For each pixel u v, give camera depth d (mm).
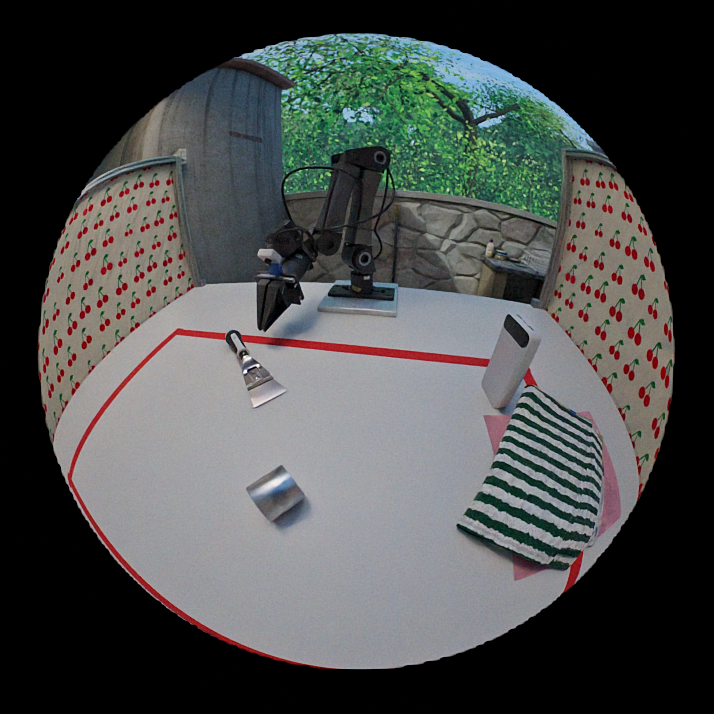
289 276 460
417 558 187
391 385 405
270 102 1073
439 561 181
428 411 356
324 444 312
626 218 202
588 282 433
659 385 154
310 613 134
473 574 160
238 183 1152
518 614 82
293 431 329
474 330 551
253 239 1475
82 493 136
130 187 399
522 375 300
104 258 407
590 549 109
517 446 243
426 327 560
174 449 283
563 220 479
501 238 1675
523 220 1525
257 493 207
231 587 144
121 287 510
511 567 153
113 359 463
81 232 261
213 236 1081
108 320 476
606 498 167
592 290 419
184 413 342
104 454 236
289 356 473
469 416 343
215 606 113
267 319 461
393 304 625
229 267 1282
